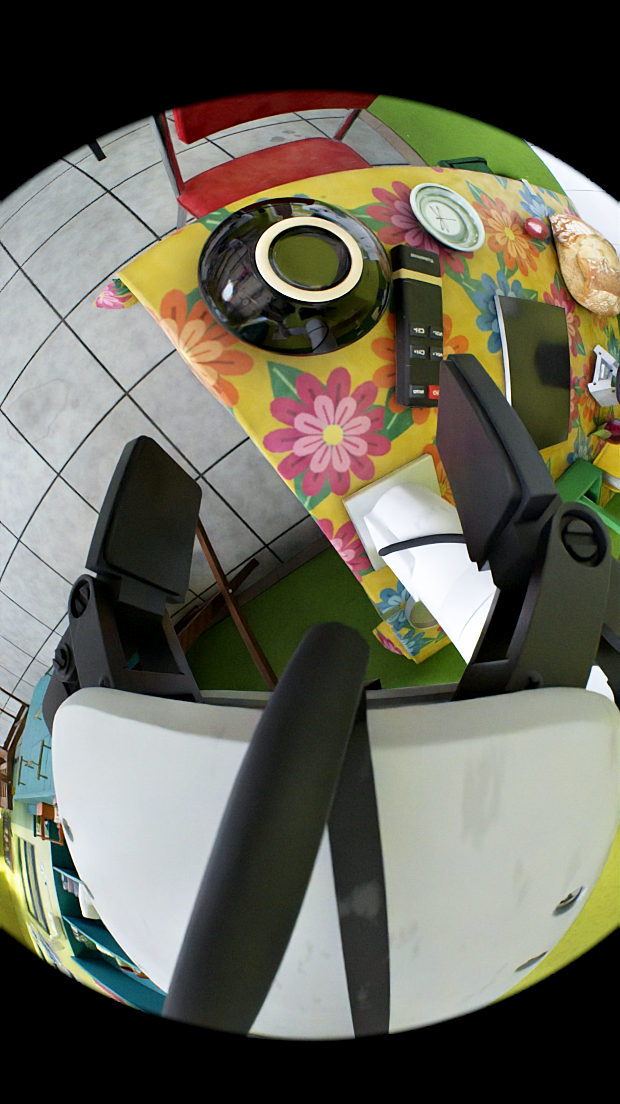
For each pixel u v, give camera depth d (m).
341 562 1.103
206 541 0.873
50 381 0.574
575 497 0.351
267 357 0.209
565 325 0.205
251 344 0.168
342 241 0.111
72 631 0.051
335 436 0.270
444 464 0.069
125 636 0.063
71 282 0.386
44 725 0.795
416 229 0.139
